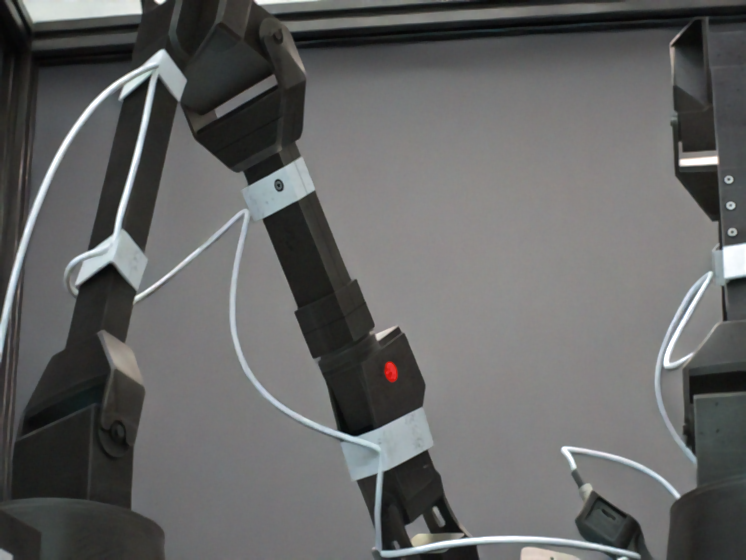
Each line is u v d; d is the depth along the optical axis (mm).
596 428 2350
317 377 2419
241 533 2366
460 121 2506
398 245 2462
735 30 2497
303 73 1387
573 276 2417
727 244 1252
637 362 2370
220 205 2513
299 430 2400
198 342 2456
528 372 2384
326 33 2538
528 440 2356
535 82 2510
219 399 2427
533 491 2335
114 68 2601
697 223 2418
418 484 1419
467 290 2430
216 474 2395
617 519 1503
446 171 2486
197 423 2420
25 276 2518
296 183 1400
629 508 2312
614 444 2340
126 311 1261
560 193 2455
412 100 2525
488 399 2380
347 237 2475
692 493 1128
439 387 2393
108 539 1154
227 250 2491
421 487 1420
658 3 2479
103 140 2567
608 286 2407
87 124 2579
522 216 2452
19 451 1244
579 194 2452
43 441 1225
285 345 2438
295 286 1425
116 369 1204
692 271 2398
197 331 2461
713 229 2412
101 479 1184
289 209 1406
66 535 1145
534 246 2437
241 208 2508
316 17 2549
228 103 2560
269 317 2454
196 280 2484
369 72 2547
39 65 2612
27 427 1265
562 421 2358
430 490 1431
